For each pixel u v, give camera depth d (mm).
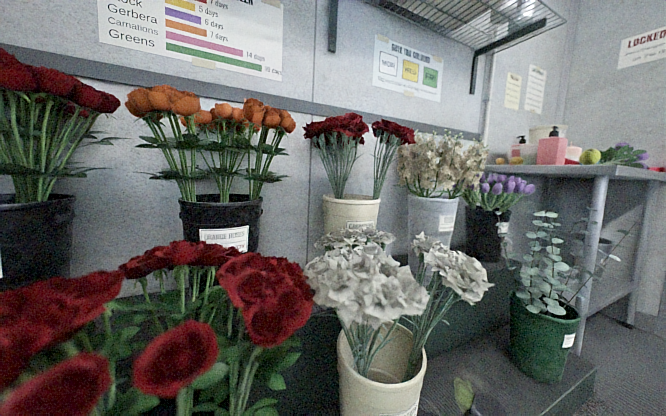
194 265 407
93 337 322
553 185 1578
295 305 305
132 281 651
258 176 517
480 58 1194
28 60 518
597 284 1235
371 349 392
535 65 1424
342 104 878
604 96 1411
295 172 826
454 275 397
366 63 904
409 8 902
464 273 392
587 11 1481
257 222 585
